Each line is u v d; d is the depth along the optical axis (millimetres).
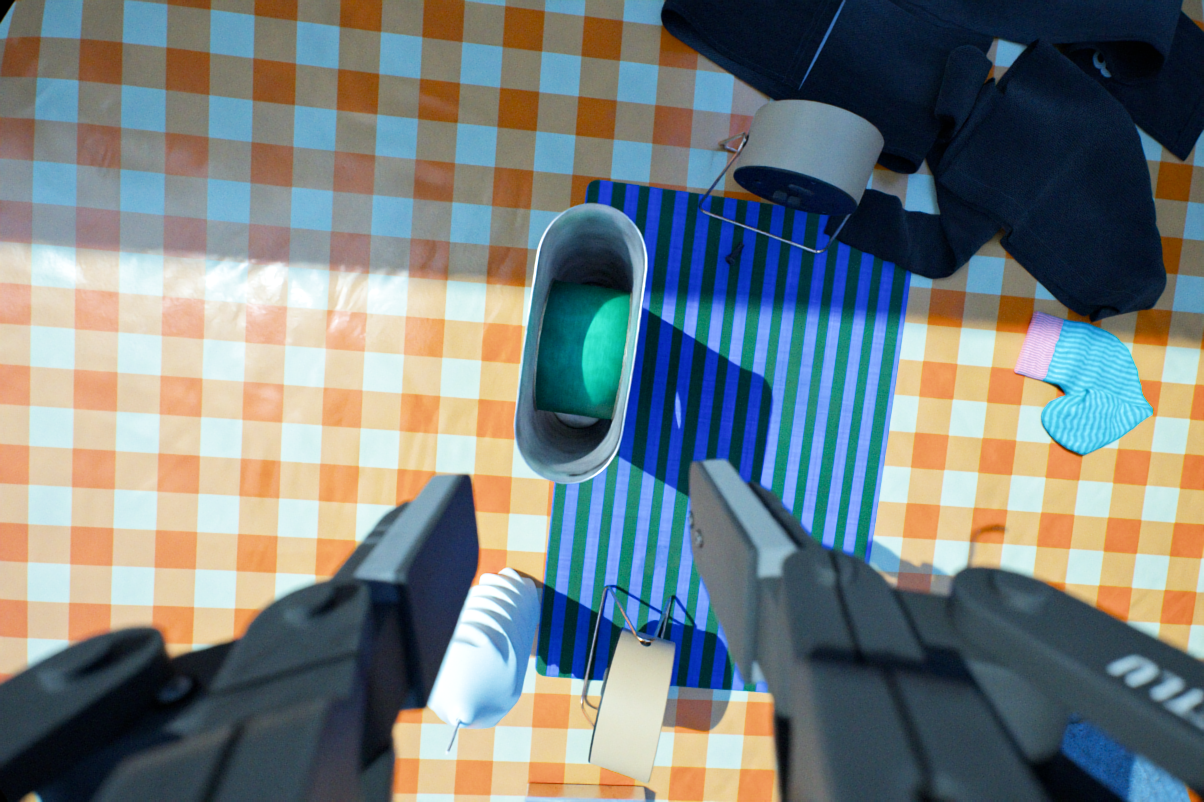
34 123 409
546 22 425
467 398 443
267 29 414
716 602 83
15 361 420
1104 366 467
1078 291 462
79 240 417
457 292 436
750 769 481
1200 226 470
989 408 470
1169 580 492
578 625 460
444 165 428
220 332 427
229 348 429
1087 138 437
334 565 446
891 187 451
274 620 52
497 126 429
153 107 413
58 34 405
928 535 475
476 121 427
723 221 443
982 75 411
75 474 429
